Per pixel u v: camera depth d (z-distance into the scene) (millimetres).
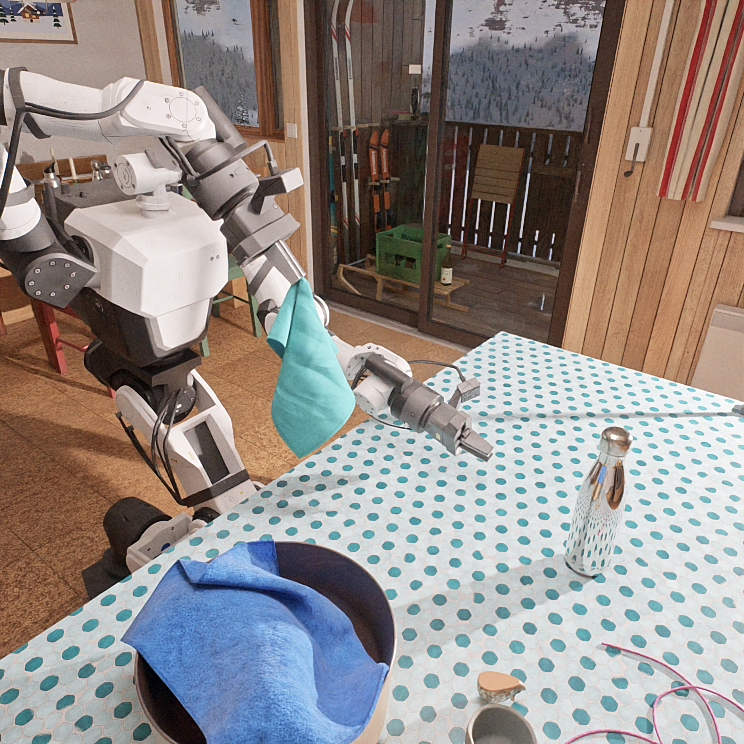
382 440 1280
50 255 951
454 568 963
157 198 1088
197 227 1142
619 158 2571
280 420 948
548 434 1309
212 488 1299
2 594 1887
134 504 1731
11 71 733
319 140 3687
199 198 825
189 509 2243
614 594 922
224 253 1195
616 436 844
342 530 1036
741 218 2405
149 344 1173
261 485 1421
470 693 776
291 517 1064
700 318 2604
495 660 818
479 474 1180
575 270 2926
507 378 1534
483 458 1114
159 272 1084
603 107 2586
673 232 2546
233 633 682
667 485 1159
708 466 1215
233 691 615
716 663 821
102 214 1088
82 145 4133
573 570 964
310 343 898
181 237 1112
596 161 2633
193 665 676
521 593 921
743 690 787
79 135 783
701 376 2600
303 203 3822
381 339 3606
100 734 725
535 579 946
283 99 3611
